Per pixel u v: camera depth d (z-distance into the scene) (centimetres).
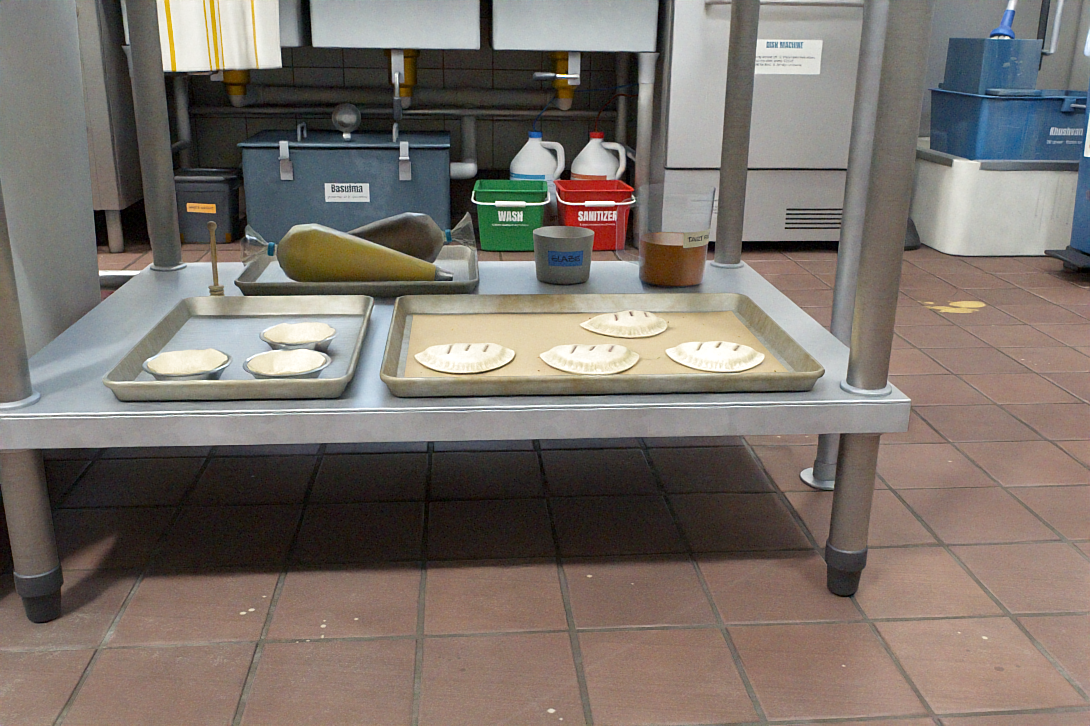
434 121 327.1
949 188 284.8
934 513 133.5
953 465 148.5
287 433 99.6
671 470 145.3
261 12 246.3
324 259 139.2
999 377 186.6
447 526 128.0
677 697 96.0
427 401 101.6
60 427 97.4
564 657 101.8
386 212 284.6
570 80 274.4
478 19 265.3
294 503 133.8
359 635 105.1
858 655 102.9
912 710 94.8
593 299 133.1
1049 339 210.5
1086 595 114.7
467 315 130.3
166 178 149.1
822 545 124.8
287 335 117.4
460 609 109.8
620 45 270.0
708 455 150.5
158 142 147.1
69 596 111.2
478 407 100.4
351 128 306.5
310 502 134.1
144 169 148.6
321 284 137.0
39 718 91.7
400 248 149.0
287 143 274.5
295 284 136.7
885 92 96.9
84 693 95.2
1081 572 119.5
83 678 97.7
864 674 99.9
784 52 267.2
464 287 139.3
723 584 115.7
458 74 323.2
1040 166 279.3
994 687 98.3
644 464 147.1
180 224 284.0
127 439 98.4
